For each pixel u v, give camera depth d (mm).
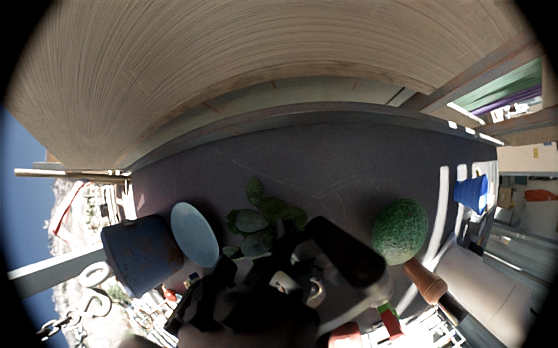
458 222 101
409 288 128
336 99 232
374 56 85
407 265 126
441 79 55
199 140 161
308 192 164
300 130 163
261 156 171
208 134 147
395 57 71
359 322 147
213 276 84
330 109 118
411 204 79
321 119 142
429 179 129
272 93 208
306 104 122
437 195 124
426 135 127
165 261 153
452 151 109
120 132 120
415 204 78
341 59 106
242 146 175
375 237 103
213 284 75
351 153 154
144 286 78
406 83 110
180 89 119
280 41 84
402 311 123
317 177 162
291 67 130
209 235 185
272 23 59
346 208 157
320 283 132
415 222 68
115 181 349
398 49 57
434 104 123
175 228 186
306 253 73
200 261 179
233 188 179
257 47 90
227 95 190
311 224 71
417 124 115
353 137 153
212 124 139
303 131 162
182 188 196
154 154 163
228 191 180
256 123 141
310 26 62
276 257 57
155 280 110
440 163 121
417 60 55
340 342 97
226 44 75
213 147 183
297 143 164
